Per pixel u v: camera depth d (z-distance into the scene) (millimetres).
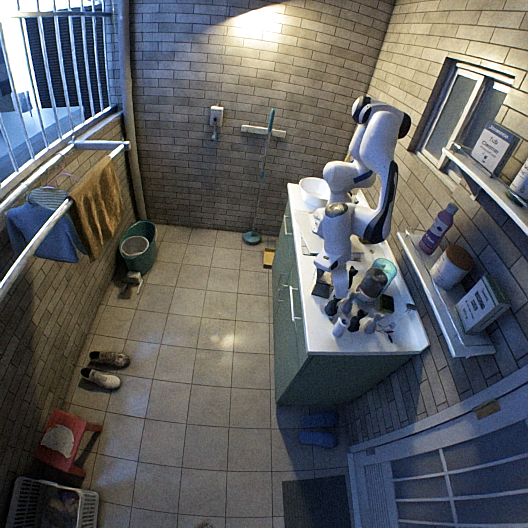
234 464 1239
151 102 1648
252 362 1696
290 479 1222
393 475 963
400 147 1238
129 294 1870
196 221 2467
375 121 722
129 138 1747
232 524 1013
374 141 723
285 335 1382
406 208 1178
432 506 688
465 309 657
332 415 1461
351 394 1358
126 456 1142
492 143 579
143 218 2307
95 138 1388
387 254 1298
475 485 558
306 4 1226
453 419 752
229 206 2358
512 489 439
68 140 1189
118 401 1339
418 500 757
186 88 1602
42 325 1088
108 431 1206
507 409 537
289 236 1561
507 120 596
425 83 999
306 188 1613
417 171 1095
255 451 1308
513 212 456
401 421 994
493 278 597
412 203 1131
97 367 1444
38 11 657
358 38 1368
